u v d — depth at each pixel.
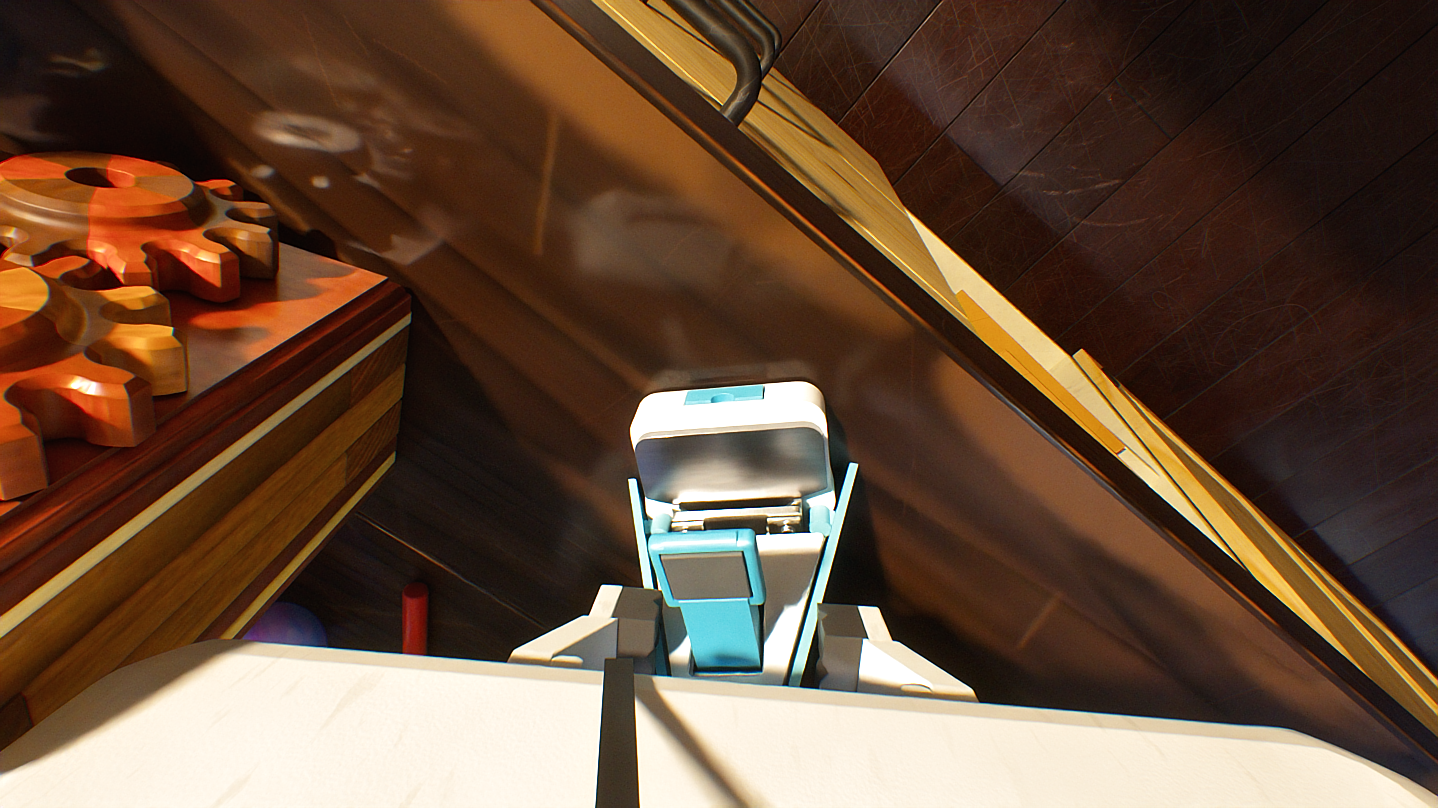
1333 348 1.091
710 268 0.174
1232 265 1.047
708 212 0.168
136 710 0.096
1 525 0.092
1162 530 0.198
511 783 0.089
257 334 0.142
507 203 0.172
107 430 0.104
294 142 0.170
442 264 0.182
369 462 0.193
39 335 0.101
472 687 0.106
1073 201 1.027
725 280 0.176
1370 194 0.981
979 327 0.680
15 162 0.138
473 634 0.250
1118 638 0.219
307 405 0.150
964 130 0.997
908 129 1.004
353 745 0.093
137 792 0.083
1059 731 0.106
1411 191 0.974
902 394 0.186
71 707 0.096
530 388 0.197
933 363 0.180
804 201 0.182
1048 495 0.196
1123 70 0.941
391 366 0.187
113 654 0.114
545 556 0.228
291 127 0.169
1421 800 0.094
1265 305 1.070
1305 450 1.179
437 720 0.099
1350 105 0.932
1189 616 0.211
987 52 0.947
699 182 0.165
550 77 0.157
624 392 0.194
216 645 0.113
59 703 0.106
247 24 0.158
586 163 0.165
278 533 0.155
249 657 0.110
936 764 0.097
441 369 0.197
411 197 0.174
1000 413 0.185
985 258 1.081
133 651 0.120
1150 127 0.970
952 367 0.180
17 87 0.171
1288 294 1.059
